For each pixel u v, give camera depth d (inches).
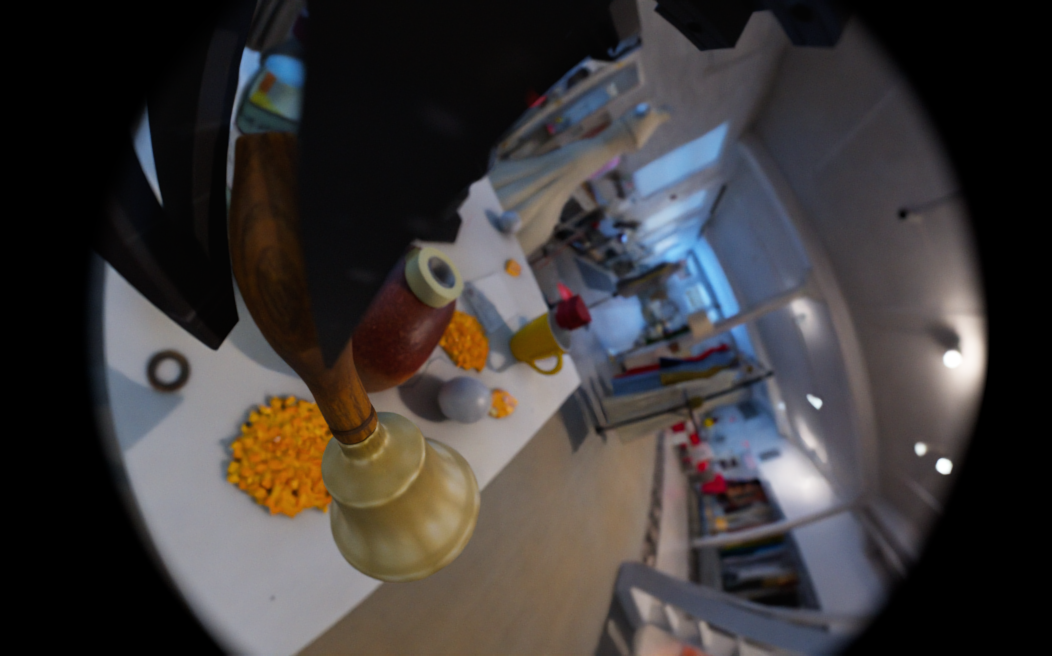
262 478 5.38
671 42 63.35
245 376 6.30
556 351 18.66
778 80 82.76
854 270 98.48
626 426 96.09
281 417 6.67
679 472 222.54
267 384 6.87
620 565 70.94
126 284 3.35
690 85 86.25
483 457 13.90
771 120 108.47
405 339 7.91
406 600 24.68
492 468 14.06
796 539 157.92
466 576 33.31
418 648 21.40
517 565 41.96
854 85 45.76
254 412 6.04
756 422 391.84
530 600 39.46
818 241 121.98
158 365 3.95
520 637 33.00
